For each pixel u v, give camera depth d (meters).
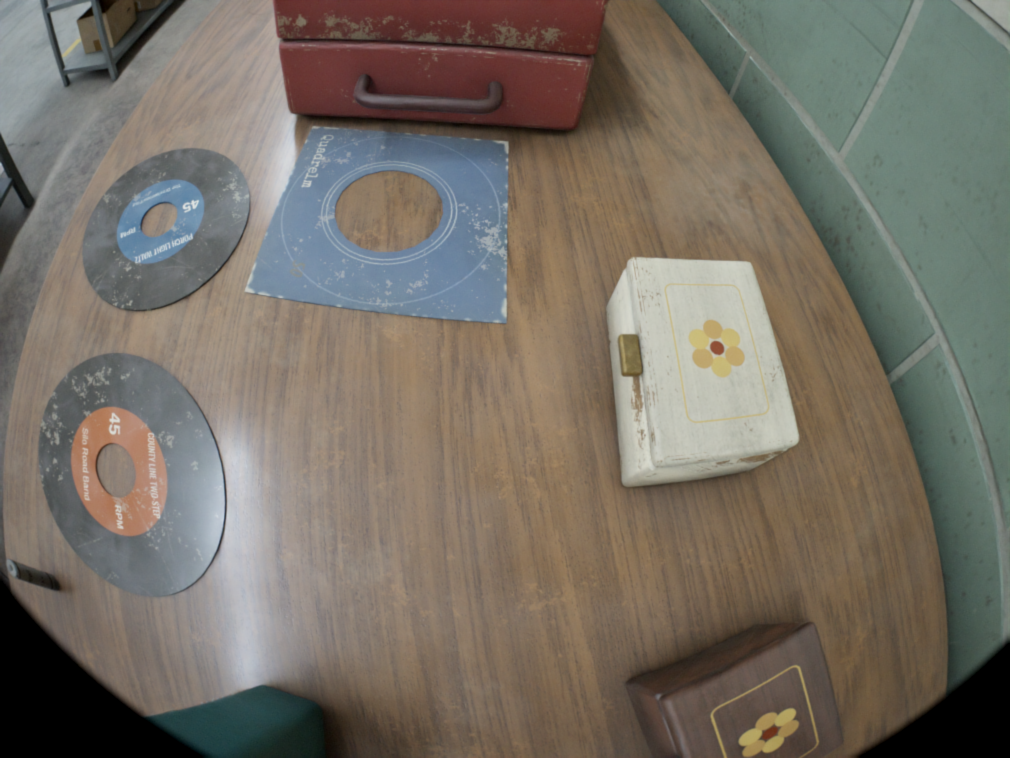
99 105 1.478
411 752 0.081
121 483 0.158
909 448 0.239
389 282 0.313
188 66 0.466
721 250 0.375
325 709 0.094
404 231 0.347
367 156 0.397
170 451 0.188
